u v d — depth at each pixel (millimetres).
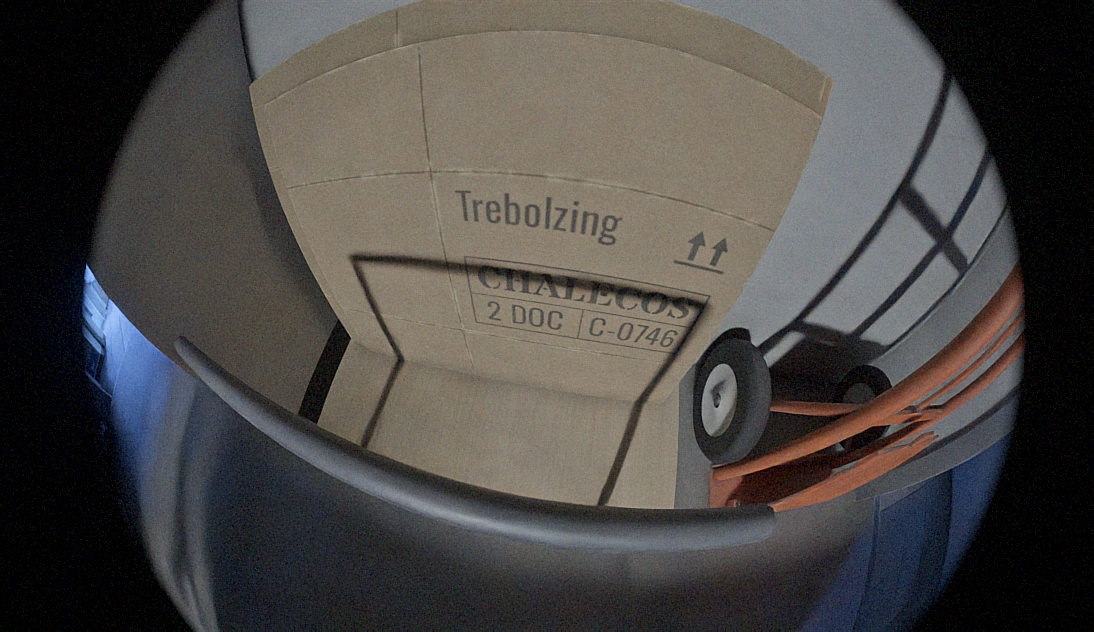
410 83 162
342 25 125
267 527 303
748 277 258
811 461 424
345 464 79
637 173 207
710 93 144
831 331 390
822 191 210
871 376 373
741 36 104
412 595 309
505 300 340
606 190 223
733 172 186
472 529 78
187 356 88
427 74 157
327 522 351
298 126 178
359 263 325
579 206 239
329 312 469
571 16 123
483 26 132
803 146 147
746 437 326
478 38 136
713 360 458
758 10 92
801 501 306
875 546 269
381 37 129
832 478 207
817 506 381
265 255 288
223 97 104
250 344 278
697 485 436
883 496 345
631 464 422
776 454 290
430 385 475
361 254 313
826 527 349
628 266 278
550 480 407
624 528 76
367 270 333
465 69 156
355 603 273
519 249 283
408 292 354
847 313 342
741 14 103
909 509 283
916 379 105
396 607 289
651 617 306
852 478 218
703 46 121
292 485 371
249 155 198
